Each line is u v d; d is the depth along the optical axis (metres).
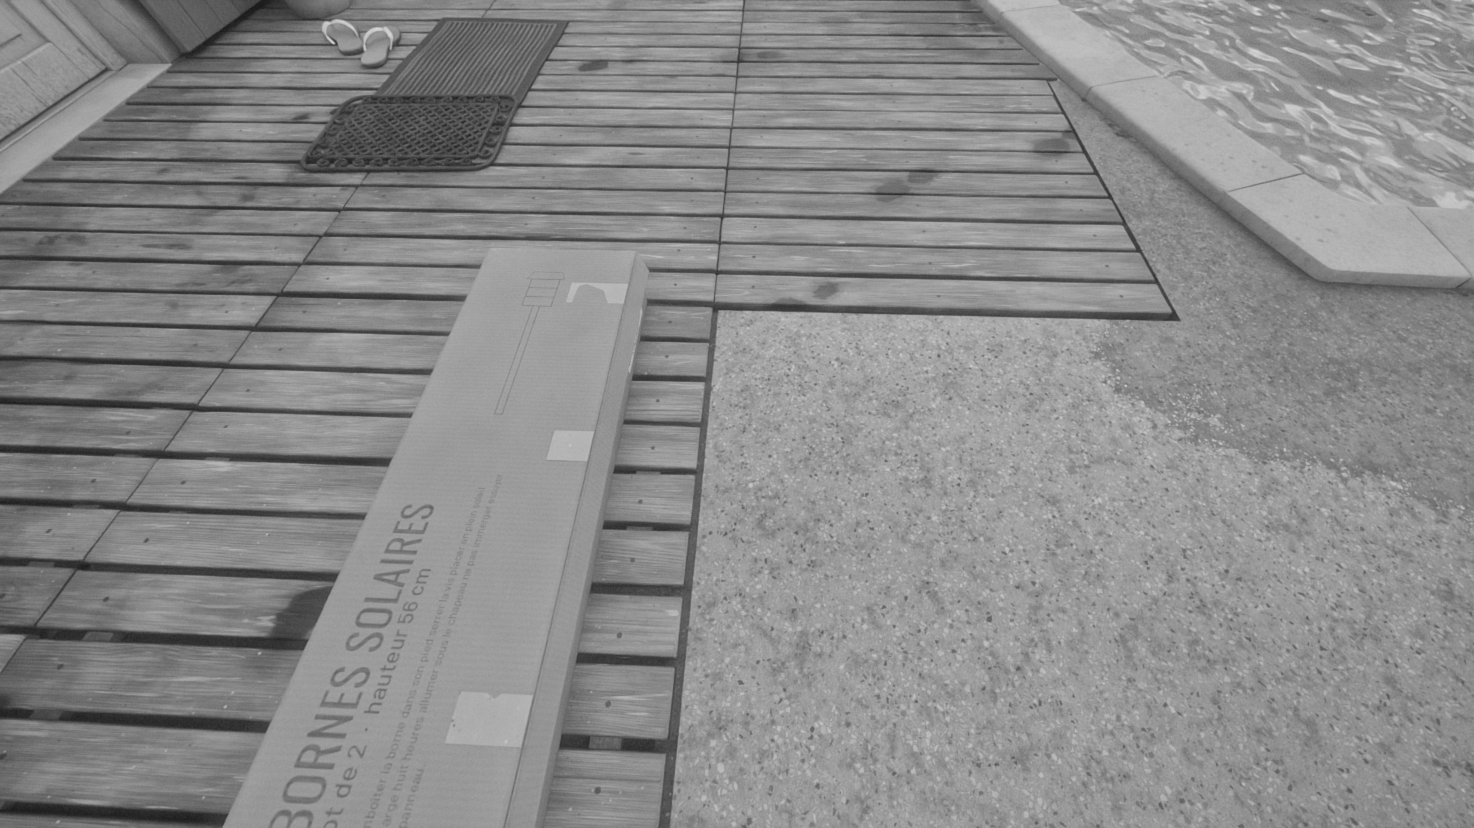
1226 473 0.908
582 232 1.270
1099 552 0.835
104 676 0.748
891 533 0.856
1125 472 0.911
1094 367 1.036
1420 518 0.859
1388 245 1.166
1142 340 1.073
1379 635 0.764
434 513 0.725
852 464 0.926
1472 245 1.163
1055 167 1.392
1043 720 0.711
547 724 0.614
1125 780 0.674
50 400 1.026
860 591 0.807
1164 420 0.968
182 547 0.850
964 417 0.976
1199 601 0.793
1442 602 0.788
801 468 0.923
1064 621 0.779
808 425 0.971
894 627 0.778
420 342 1.084
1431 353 1.045
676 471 0.934
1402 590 0.798
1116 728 0.705
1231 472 0.909
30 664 0.757
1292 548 0.835
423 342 1.083
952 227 1.263
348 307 1.142
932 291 1.147
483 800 0.549
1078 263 1.191
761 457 0.936
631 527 0.882
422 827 0.539
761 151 1.449
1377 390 0.998
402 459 0.772
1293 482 0.897
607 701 0.723
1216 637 0.765
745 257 1.215
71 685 0.742
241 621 0.787
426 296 1.169
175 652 0.764
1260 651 0.754
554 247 1.242
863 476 0.913
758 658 0.757
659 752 0.693
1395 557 0.825
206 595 0.809
